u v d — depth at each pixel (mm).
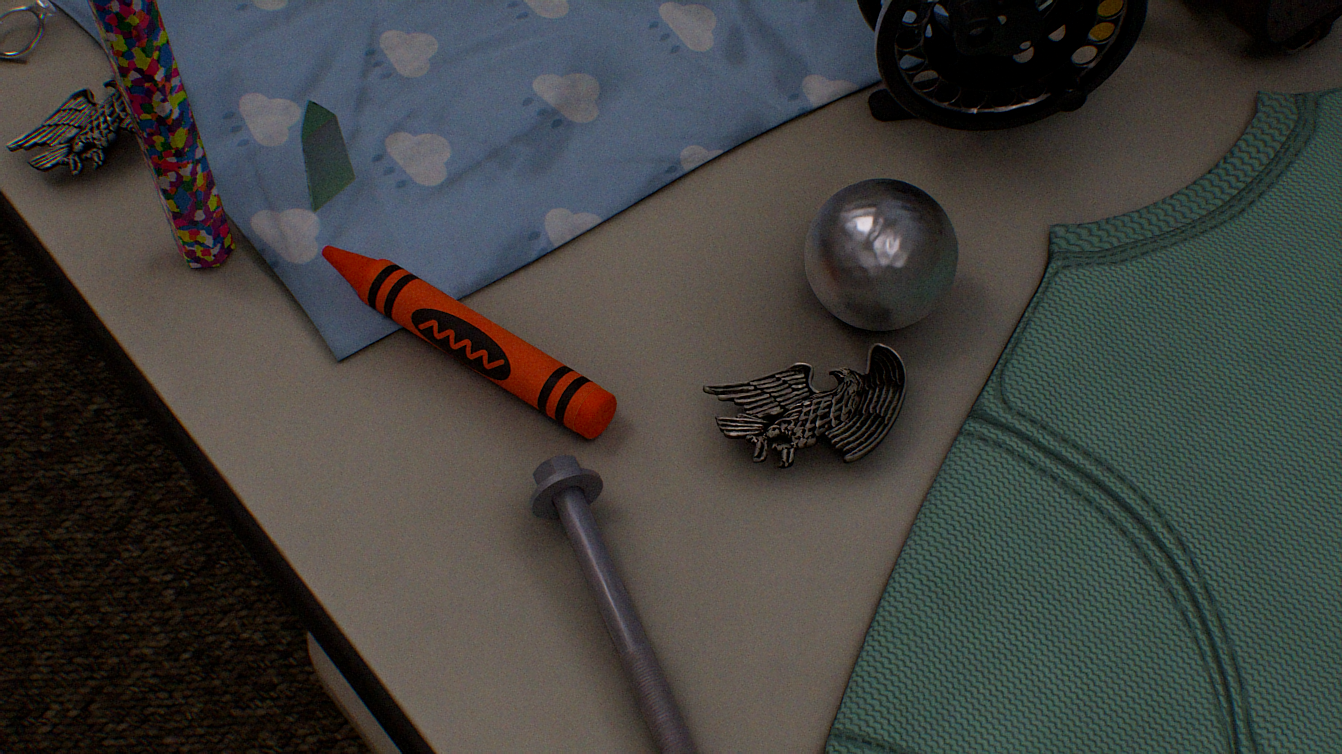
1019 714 431
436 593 459
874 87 572
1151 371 495
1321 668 438
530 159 550
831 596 457
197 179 501
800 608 455
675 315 515
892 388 486
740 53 579
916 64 576
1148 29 588
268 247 529
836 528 470
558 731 435
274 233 532
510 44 583
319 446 487
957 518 464
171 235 536
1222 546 460
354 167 549
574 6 594
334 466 483
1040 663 440
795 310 515
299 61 579
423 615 455
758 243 531
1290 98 562
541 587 460
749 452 485
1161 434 482
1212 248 522
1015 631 445
